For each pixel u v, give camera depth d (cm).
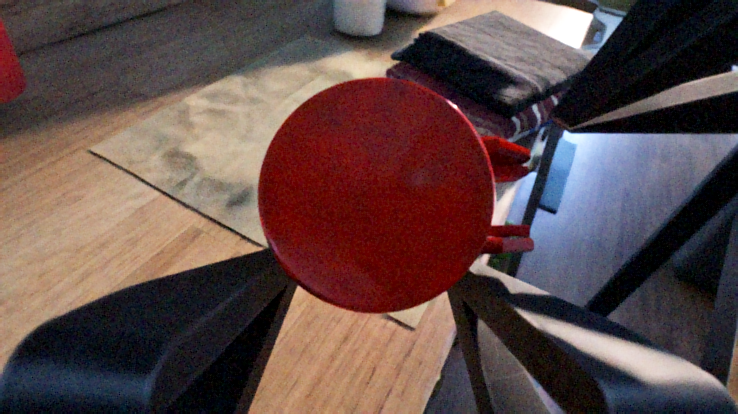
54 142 27.3
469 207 7.7
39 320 18.6
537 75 32.0
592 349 6.5
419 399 17.9
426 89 8.0
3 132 27.5
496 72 32.0
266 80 36.0
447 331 20.4
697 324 128.9
